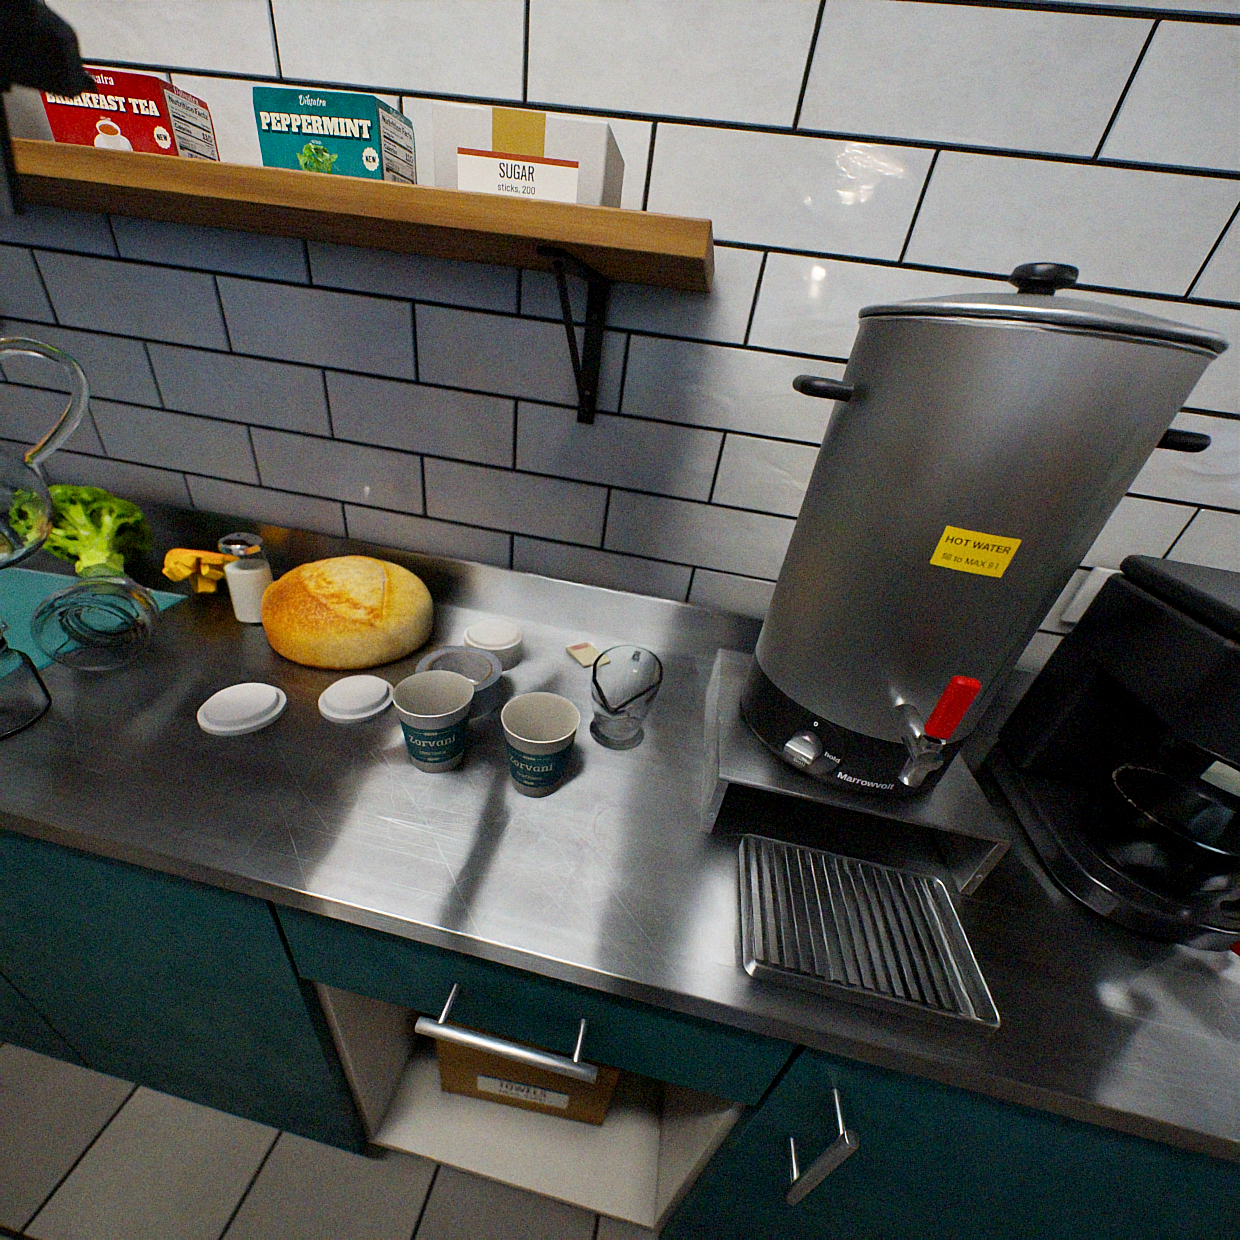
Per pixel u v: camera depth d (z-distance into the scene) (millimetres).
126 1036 774
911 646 422
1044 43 488
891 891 493
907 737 417
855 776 496
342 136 494
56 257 756
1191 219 527
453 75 577
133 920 561
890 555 404
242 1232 838
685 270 472
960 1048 400
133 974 642
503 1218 886
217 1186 877
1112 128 507
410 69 581
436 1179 917
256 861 460
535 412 739
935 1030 409
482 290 675
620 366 689
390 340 727
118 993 686
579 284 652
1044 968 465
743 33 521
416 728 526
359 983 534
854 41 509
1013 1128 437
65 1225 822
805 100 536
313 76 600
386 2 558
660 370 683
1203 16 465
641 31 533
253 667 695
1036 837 586
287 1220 855
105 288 765
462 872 475
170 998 659
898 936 451
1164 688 475
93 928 593
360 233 537
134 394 841
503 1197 908
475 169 465
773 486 728
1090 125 508
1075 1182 463
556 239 424
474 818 528
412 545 884
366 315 716
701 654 864
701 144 567
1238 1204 430
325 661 698
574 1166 869
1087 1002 443
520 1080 859
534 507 809
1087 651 576
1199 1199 438
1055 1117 417
